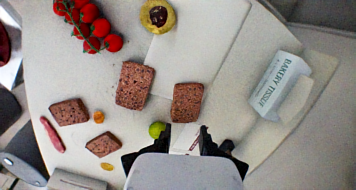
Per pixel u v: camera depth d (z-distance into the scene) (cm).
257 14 22.7
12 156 60.4
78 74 25.2
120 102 27.8
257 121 37.4
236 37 24.9
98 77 26.2
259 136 35.0
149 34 23.4
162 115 32.5
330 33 21.1
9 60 34.3
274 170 28.9
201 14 22.3
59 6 16.1
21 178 75.6
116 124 32.5
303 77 22.1
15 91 108.7
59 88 26.1
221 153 15.0
